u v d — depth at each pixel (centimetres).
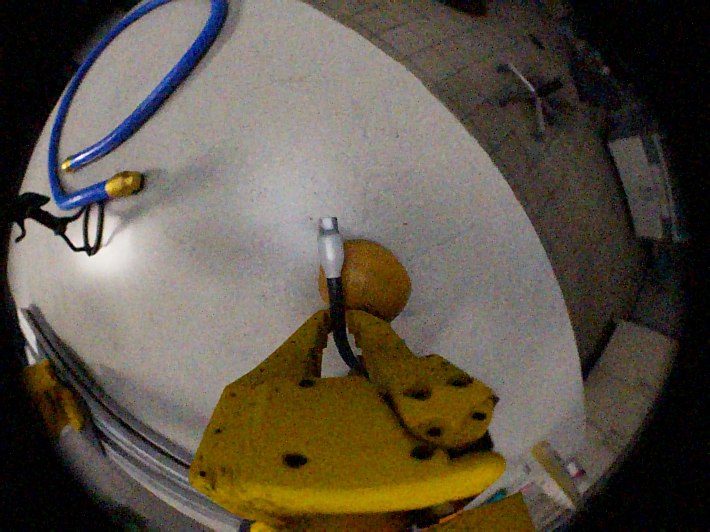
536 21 79.1
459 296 17.6
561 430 22.9
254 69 14.2
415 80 15.1
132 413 17.5
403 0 78.6
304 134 15.4
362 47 14.4
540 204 99.6
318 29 13.9
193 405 17.6
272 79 14.5
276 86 14.6
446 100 90.3
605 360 101.8
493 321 18.1
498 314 18.1
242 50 13.7
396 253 16.8
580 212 102.3
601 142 97.1
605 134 96.4
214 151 15.0
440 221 16.7
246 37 13.5
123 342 16.4
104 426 13.8
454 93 89.9
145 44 11.8
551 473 15.4
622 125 73.9
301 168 15.7
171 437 18.1
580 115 93.5
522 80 80.0
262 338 17.1
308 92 14.9
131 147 14.1
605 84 35.5
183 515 62.5
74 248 12.2
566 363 20.1
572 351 19.9
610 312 117.3
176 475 14.6
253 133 15.1
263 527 13.7
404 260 16.9
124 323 16.2
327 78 14.8
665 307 77.3
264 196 15.8
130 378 16.9
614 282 113.6
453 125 15.8
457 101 90.5
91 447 48.0
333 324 11.5
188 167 15.0
